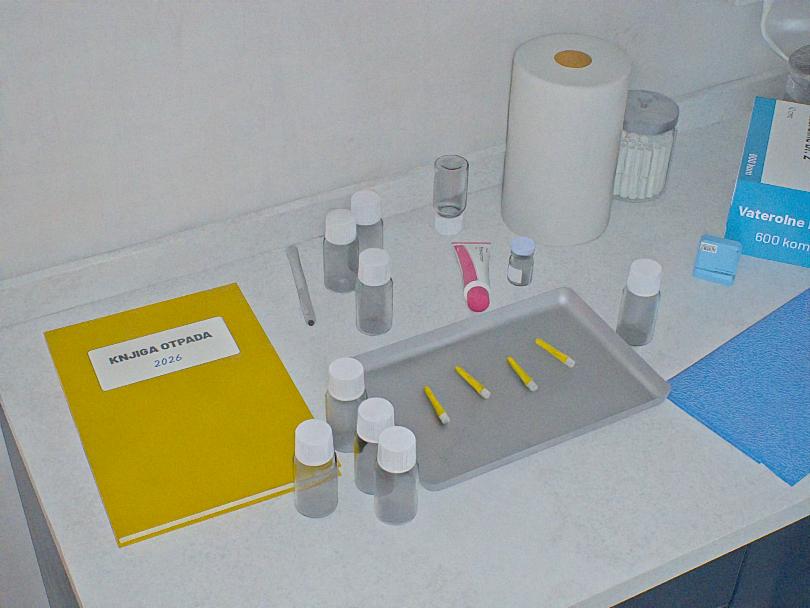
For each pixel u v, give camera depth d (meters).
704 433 1.165
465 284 1.299
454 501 1.090
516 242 1.319
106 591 1.005
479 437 1.153
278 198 1.378
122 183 1.267
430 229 1.421
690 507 1.090
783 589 1.266
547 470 1.122
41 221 1.246
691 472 1.124
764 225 1.360
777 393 1.204
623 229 1.429
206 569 1.025
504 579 1.023
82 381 1.184
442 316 1.295
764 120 1.437
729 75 1.629
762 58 1.641
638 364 1.224
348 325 1.281
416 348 1.245
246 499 1.079
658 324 1.292
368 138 1.391
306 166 1.371
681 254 1.392
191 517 1.062
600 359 1.245
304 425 1.033
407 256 1.378
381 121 1.386
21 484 1.315
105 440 1.122
